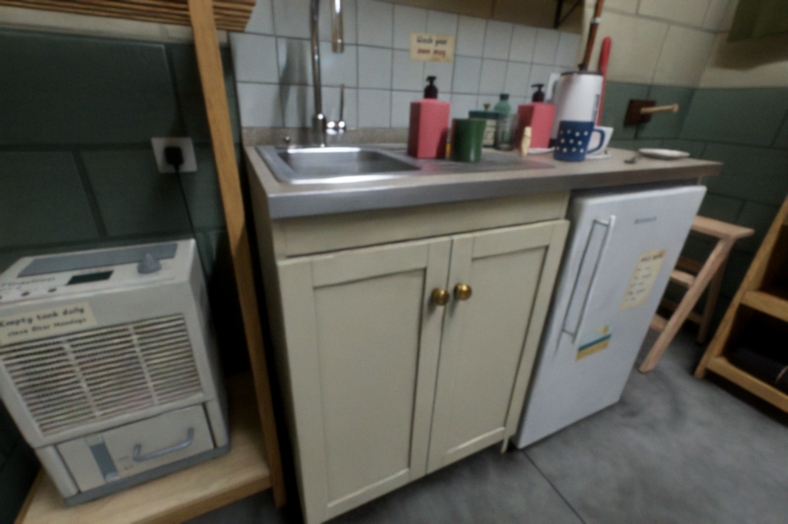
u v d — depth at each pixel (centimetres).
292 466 103.8
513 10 108.9
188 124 84.6
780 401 121.9
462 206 64.5
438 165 75.3
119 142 80.4
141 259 73.5
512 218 71.3
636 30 133.2
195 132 85.9
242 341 113.7
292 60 87.6
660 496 99.6
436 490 98.9
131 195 85.3
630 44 134.7
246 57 83.3
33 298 59.8
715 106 156.9
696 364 152.5
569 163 82.1
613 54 133.0
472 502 96.3
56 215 80.8
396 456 84.8
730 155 154.7
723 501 99.0
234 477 84.6
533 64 118.1
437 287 67.3
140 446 76.6
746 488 102.7
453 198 58.9
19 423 64.3
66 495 73.9
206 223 95.1
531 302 83.6
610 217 73.6
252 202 93.9
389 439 80.9
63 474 72.0
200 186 91.0
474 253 68.0
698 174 89.0
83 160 78.9
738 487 102.9
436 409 82.8
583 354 100.0
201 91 83.2
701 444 115.8
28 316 58.3
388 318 66.1
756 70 143.5
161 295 66.0
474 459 107.9
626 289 96.0
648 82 147.3
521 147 89.1
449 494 98.0
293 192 47.8
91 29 71.4
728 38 144.0
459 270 68.0
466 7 102.2
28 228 79.6
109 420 71.4
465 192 59.5
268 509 92.8
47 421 66.3
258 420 99.6
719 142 157.6
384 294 63.4
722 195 159.3
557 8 114.2
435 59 103.0
